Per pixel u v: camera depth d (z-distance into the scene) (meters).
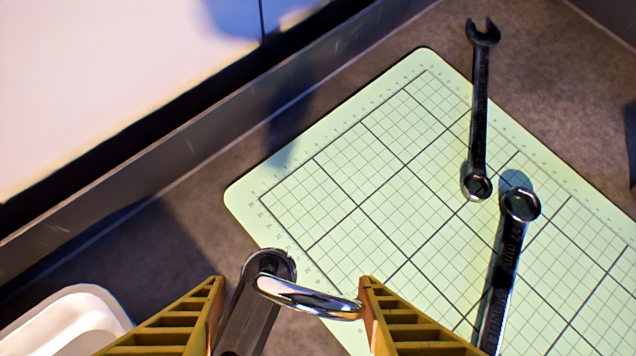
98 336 0.215
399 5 0.309
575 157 0.302
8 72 0.176
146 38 0.215
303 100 0.302
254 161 0.278
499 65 0.333
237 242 0.254
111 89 0.224
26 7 0.162
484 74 0.318
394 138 0.292
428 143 0.293
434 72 0.320
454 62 0.330
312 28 0.325
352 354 0.230
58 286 0.234
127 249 0.246
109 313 0.216
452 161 0.288
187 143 0.243
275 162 0.276
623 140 0.312
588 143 0.308
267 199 0.264
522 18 0.358
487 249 0.263
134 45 0.213
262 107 0.276
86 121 0.229
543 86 0.327
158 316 0.109
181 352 0.095
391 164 0.283
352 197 0.270
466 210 0.273
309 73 0.287
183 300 0.118
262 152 0.281
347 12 0.345
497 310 0.240
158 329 0.103
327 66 0.300
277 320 0.237
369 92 0.307
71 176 0.254
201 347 0.105
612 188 0.293
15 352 0.198
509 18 0.356
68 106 0.212
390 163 0.283
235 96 0.242
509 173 0.288
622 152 0.307
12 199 0.234
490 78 0.326
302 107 0.299
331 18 0.334
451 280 0.253
